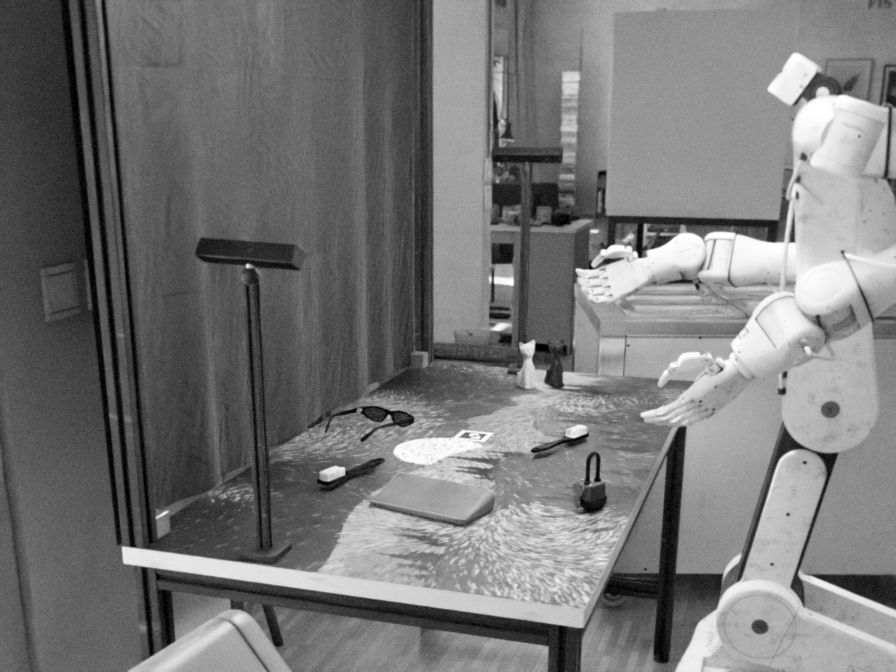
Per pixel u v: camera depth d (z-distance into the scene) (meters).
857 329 1.670
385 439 2.258
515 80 14.127
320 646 3.036
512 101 14.181
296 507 1.873
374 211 2.598
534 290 6.555
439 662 2.948
